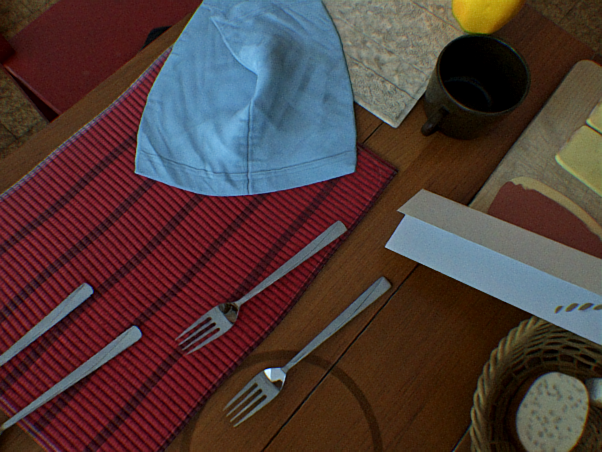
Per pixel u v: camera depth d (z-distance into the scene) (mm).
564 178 515
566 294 428
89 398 432
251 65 534
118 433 424
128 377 440
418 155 530
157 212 489
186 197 496
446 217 450
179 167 503
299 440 435
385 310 476
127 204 490
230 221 491
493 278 437
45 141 507
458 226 436
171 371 443
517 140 532
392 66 558
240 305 454
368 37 569
